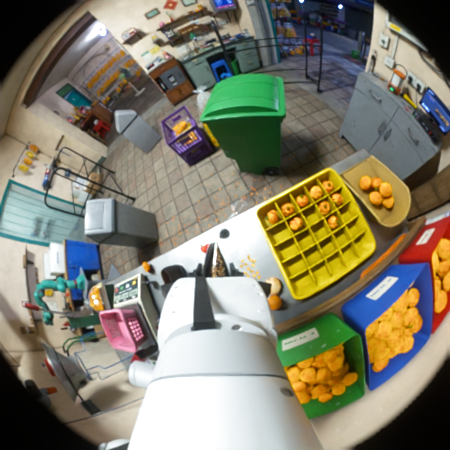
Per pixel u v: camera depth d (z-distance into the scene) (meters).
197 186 1.616
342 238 0.404
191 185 1.645
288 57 1.786
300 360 0.171
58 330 0.791
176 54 1.478
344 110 1.237
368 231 0.341
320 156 1.258
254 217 0.476
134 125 1.582
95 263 1.812
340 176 0.435
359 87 0.539
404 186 0.268
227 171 1.540
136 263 1.684
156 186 1.833
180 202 1.642
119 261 1.809
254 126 0.789
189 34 1.101
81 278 1.188
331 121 1.277
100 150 2.591
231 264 0.232
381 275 0.246
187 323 0.070
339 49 1.461
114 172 2.358
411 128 0.309
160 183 1.820
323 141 1.273
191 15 0.779
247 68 1.795
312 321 0.295
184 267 0.562
